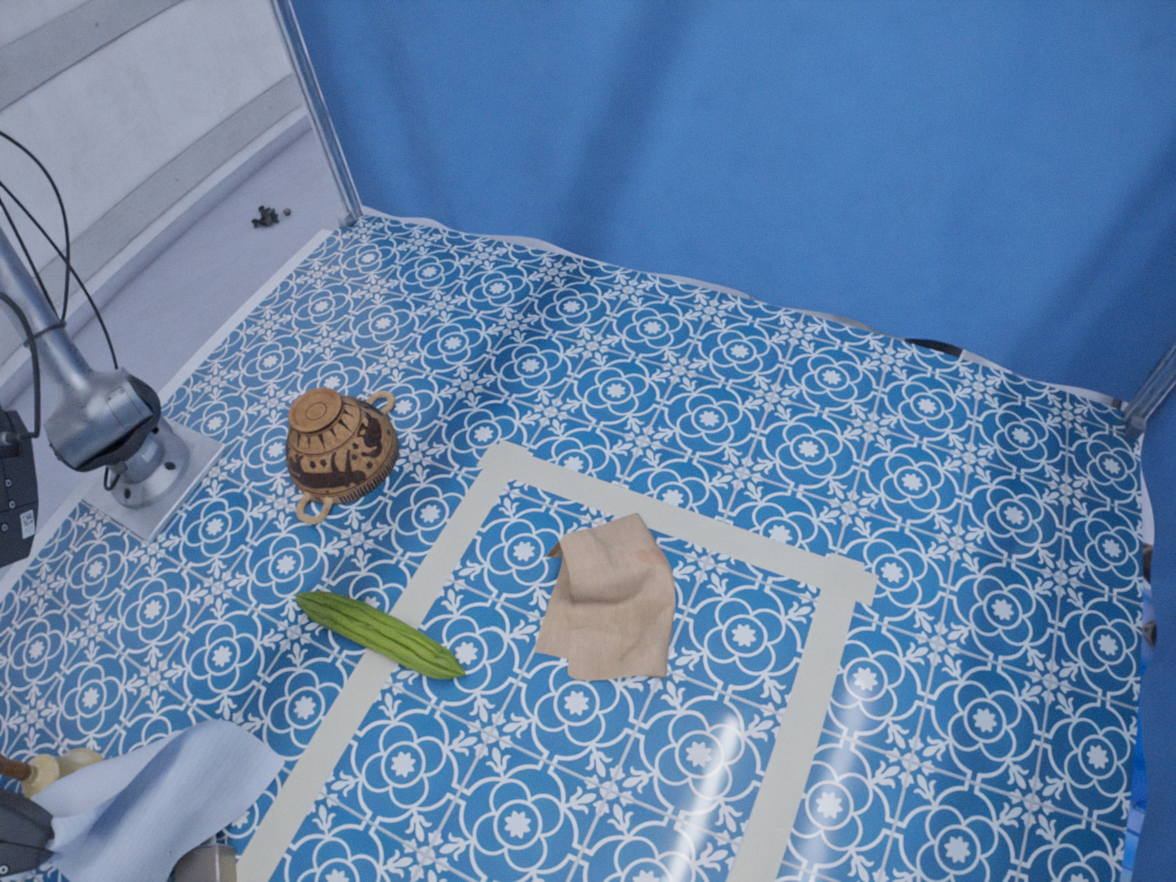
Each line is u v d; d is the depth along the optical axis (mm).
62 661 600
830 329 796
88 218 2128
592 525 660
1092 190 542
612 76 672
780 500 662
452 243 946
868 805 492
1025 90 511
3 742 548
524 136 800
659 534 649
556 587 595
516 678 575
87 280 2209
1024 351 711
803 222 716
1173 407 611
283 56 2679
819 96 596
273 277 943
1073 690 525
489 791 520
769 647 576
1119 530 610
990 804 480
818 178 668
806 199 692
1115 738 495
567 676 574
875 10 515
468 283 889
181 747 535
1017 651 552
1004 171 581
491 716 557
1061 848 451
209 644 607
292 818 511
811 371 758
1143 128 474
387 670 585
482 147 830
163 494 699
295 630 612
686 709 550
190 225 2568
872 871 462
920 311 744
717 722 542
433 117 809
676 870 477
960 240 657
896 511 645
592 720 550
